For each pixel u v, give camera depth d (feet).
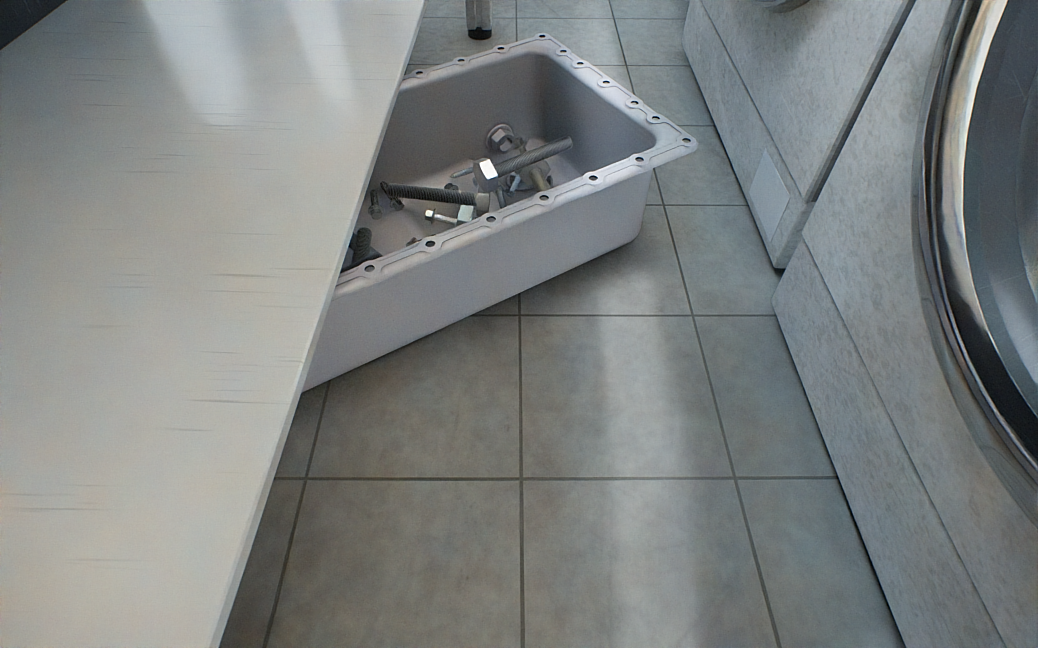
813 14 2.024
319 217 1.429
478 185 2.648
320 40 2.049
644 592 1.594
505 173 2.416
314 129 1.682
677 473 1.823
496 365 2.090
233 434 1.041
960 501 1.274
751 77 2.545
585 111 2.438
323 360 1.894
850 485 1.692
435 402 1.988
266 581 1.607
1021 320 1.011
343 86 1.842
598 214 2.141
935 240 1.134
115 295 1.257
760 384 2.042
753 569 1.635
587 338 2.172
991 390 1.010
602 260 2.442
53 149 1.606
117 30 2.082
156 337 1.183
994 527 1.188
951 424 1.298
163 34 2.068
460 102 2.524
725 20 2.855
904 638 1.467
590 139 2.490
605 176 1.933
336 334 1.845
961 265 1.089
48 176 1.527
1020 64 1.022
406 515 1.731
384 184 2.556
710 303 2.289
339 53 1.986
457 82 2.454
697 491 1.785
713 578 1.619
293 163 1.574
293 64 1.934
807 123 2.061
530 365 2.091
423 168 2.647
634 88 3.370
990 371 1.018
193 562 0.897
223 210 1.444
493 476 1.814
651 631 1.532
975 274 1.067
